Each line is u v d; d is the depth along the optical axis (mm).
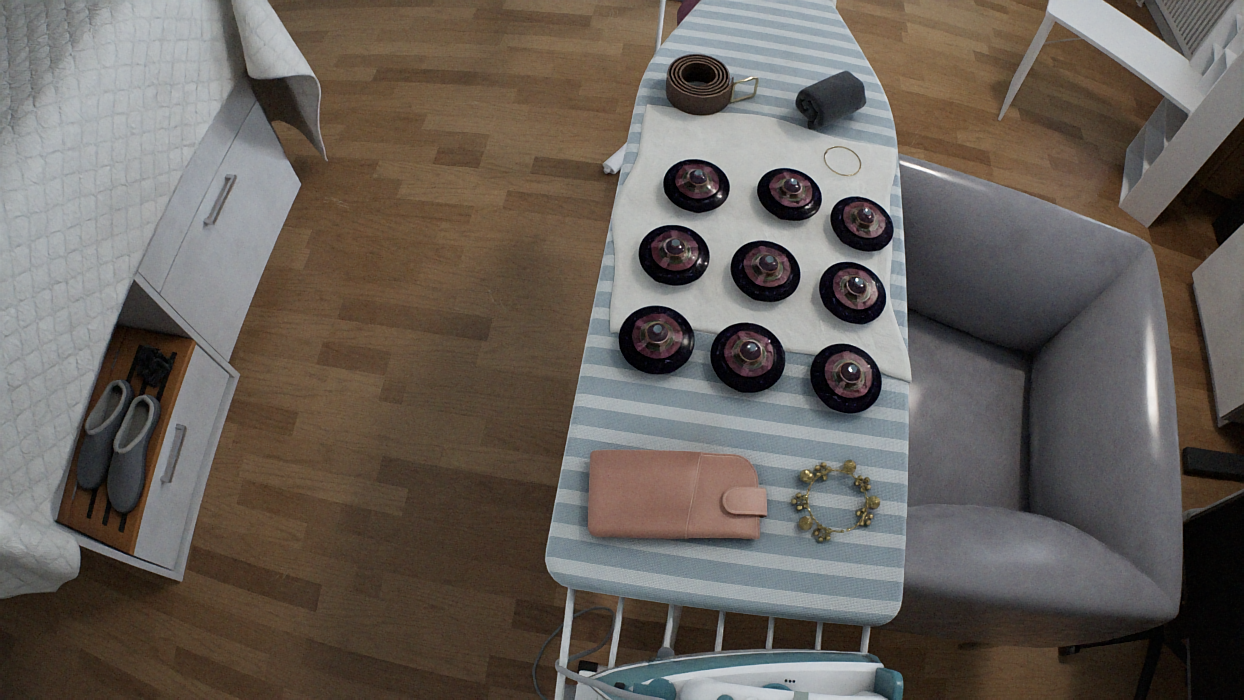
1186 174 1718
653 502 675
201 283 1467
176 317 1385
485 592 1510
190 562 1496
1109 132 2171
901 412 740
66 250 938
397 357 1734
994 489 1119
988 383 1193
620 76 2140
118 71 959
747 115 905
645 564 671
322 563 1519
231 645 1422
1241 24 1411
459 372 1721
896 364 762
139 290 1257
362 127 2047
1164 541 855
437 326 1771
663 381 749
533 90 2109
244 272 1652
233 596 1471
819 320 781
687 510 673
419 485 1604
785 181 821
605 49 2193
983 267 1106
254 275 1704
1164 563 841
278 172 1726
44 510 931
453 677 1430
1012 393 1201
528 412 1684
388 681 1418
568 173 1975
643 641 1476
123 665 1366
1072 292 1093
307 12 2306
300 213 1912
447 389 1702
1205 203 2074
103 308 1072
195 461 1526
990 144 2089
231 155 1487
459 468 1623
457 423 1668
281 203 1776
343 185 1953
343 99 2099
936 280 1153
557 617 1493
